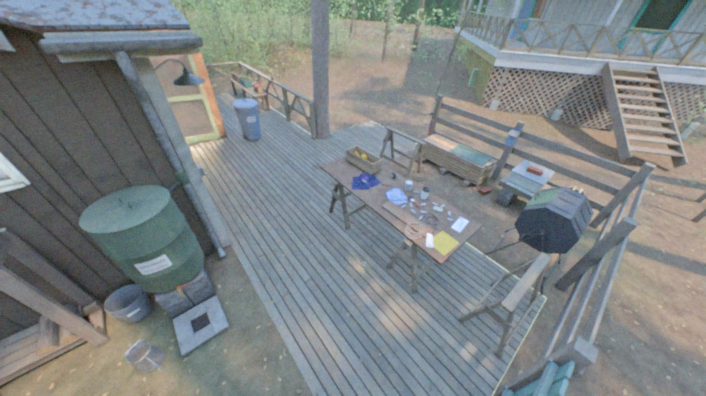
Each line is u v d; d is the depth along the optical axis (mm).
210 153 4865
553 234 2537
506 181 3939
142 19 1545
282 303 2616
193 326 2363
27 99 1547
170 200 2030
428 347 2363
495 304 2109
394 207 2740
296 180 4332
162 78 4269
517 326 2304
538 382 1474
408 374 2184
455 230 2542
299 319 2497
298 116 6549
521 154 4285
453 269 3071
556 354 1520
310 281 2832
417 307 2665
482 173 4309
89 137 1817
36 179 1748
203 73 4558
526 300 2801
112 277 2423
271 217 3593
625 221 2243
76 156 1823
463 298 2776
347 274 2931
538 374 1632
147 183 2212
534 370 1665
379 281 2884
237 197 3893
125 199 1918
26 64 1480
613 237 2355
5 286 1591
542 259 2354
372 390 2081
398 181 3167
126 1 1657
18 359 1945
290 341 2336
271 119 6324
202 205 2639
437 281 2926
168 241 1989
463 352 2347
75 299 2225
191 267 2282
